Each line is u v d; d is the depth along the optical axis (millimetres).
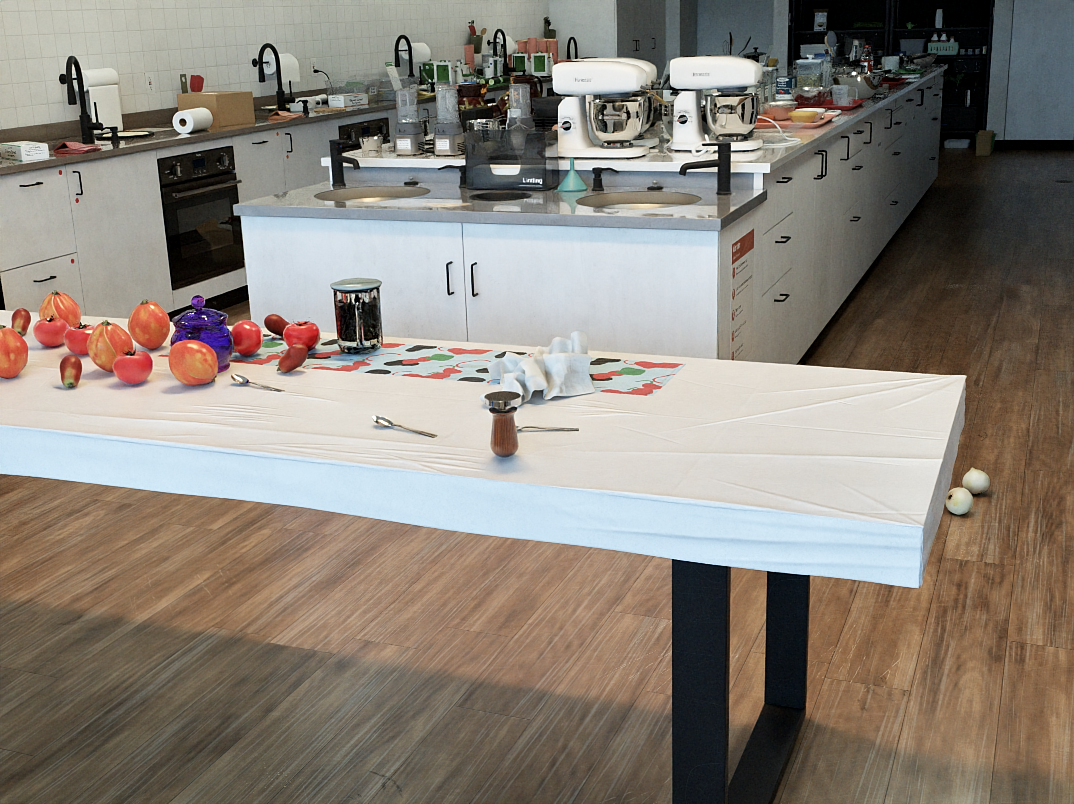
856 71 7040
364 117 7802
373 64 9150
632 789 2482
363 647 3074
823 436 2105
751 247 4064
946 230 8315
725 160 4044
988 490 3923
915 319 6039
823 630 3084
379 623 3193
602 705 2784
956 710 2720
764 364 2534
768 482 1911
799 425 2164
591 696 2822
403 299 4090
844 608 3192
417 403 2355
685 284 3732
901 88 7347
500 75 10644
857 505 1812
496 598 3308
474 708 2789
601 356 2631
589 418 2236
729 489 1888
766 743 2564
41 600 3382
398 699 2836
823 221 5293
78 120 6428
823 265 5378
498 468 2006
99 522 3899
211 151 6412
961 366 5248
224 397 2431
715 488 1894
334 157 4550
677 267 3727
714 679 1945
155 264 6091
